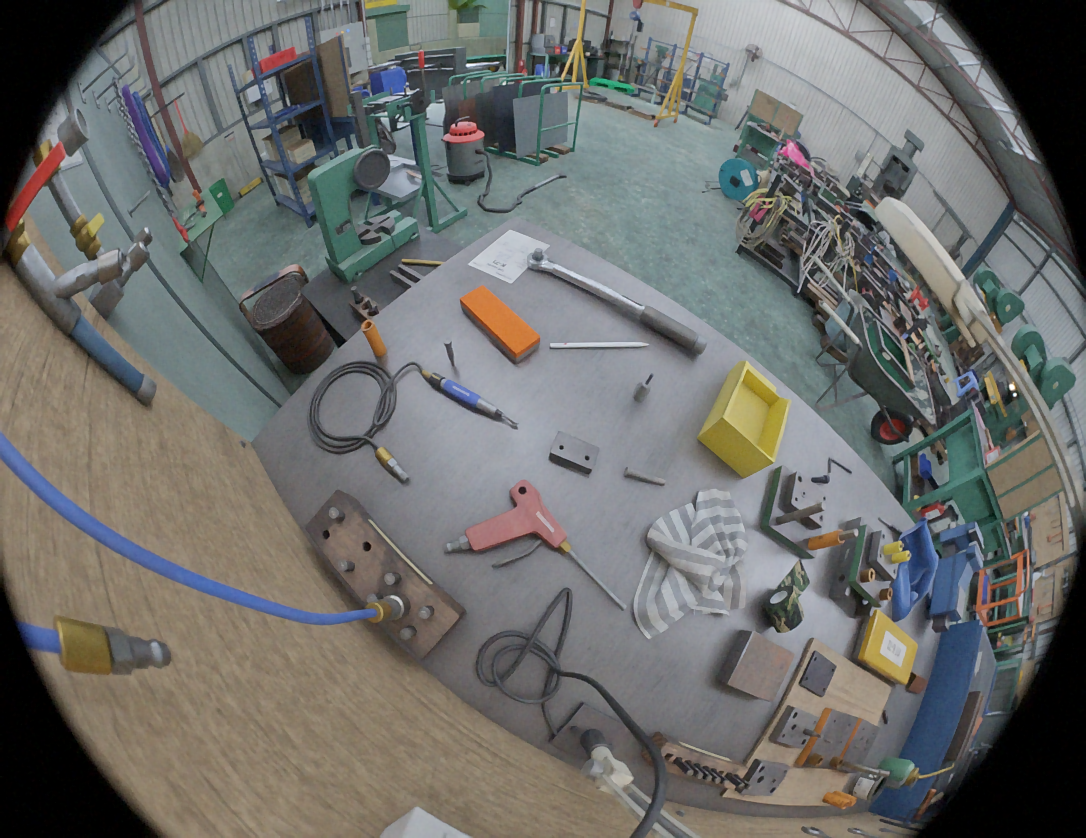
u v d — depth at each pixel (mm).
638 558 373
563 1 3568
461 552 365
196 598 100
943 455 1368
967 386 1767
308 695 123
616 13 4801
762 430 461
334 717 122
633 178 2641
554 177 2421
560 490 409
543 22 4141
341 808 54
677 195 2576
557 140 2767
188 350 375
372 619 218
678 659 310
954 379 2201
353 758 98
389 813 70
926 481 1155
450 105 2434
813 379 1659
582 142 3059
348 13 1758
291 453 397
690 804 187
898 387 971
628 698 287
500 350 501
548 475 417
